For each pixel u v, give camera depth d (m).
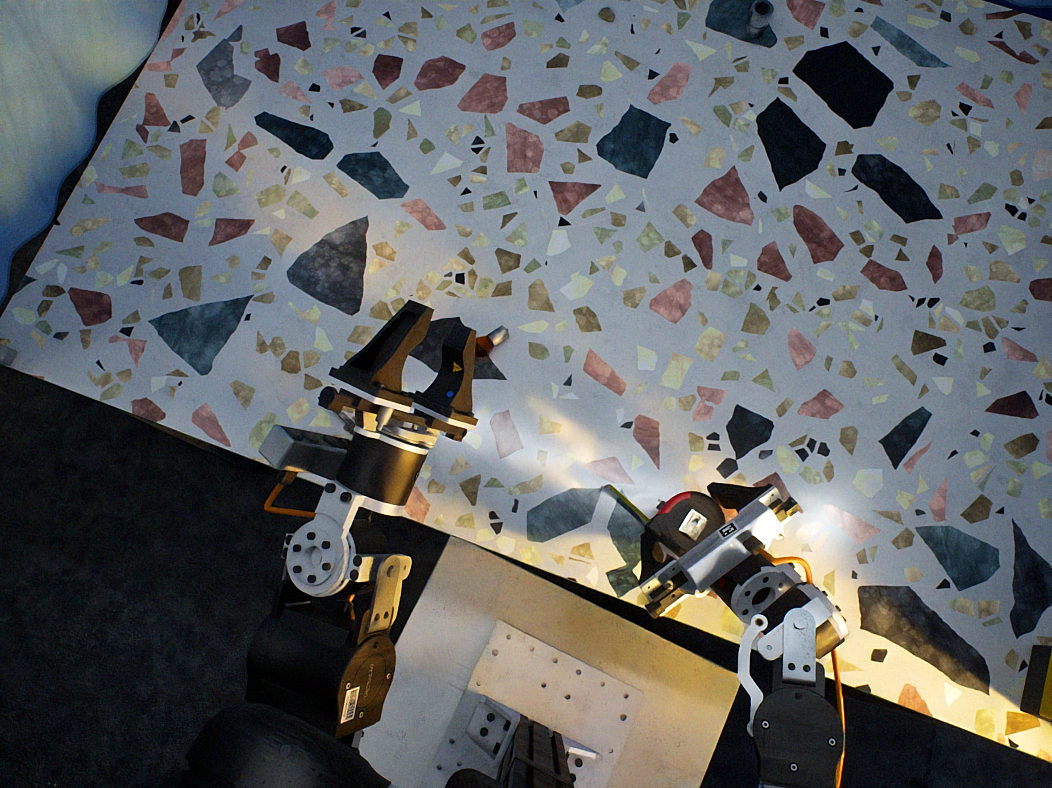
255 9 1.010
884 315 0.913
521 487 0.861
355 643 0.570
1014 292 0.921
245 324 0.905
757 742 0.605
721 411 0.883
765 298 0.917
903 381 0.893
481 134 0.967
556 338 0.903
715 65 0.994
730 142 0.967
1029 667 0.815
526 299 0.915
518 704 1.075
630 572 0.839
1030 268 0.928
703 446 0.873
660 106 0.979
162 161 0.956
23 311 0.907
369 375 0.541
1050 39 1.006
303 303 0.912
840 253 0.931
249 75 0.986
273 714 0.407
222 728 0.401
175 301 0.911
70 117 0.912
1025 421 0.883
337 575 0.567
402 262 0.925
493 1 1.015
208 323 0.905
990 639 0.825
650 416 0.881
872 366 0.897
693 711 1.083
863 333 0.907
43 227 0.930
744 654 0.647
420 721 1.078
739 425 0.879
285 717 0.407
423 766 1.064
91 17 0.894
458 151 0.961
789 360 0.898
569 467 0.867
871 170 0.959
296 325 0.905
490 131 0.969
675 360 0.898
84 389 0.885
